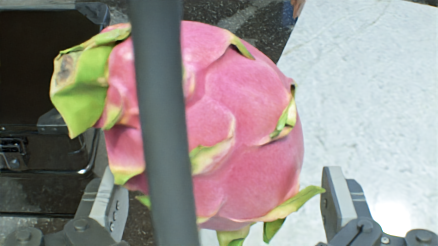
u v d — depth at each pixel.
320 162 0.567
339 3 0.735
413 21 0.705
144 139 0.065
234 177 0.202
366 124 0.597
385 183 0.546
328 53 0.672
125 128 0.193
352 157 0.569
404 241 0.188
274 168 0.211
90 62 0.181
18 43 1.374
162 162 0.064
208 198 0.205
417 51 0.668
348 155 0.571
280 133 0.203
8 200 1.416
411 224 0.515
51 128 1.193
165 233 0.068
